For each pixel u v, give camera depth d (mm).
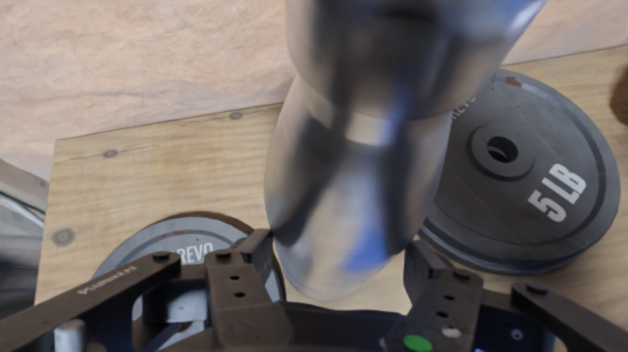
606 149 288
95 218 293
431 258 117
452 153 290
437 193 273
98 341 74
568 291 269
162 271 94
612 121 342
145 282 87
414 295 124
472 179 279
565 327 74
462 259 266
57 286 268
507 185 277
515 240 257
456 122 304
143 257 102
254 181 309
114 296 77
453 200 270
